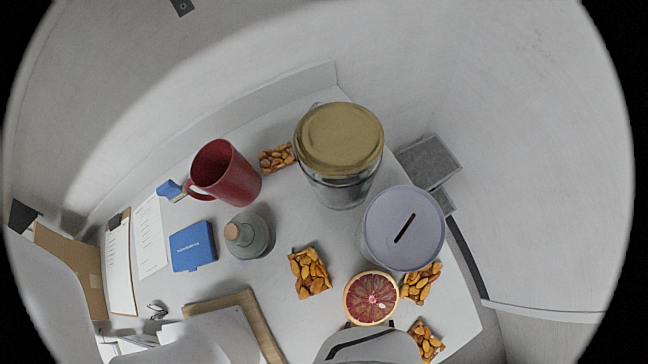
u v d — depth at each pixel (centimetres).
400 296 19.2
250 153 34.1
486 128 49.9
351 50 34.5
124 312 21.8
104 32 8.4
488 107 44.9
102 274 27.4
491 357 47.4
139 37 13.8
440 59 44.3
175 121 30.8
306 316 21.2
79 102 12.3
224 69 27.6
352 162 14.2
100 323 19.2
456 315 17.1
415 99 60.1
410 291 19.1
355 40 32.3
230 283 24.5
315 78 35.1
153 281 25.6
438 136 75.6
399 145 91.5
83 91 11.8
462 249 89.0
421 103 64.0
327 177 15.0
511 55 25.5
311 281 22.4
